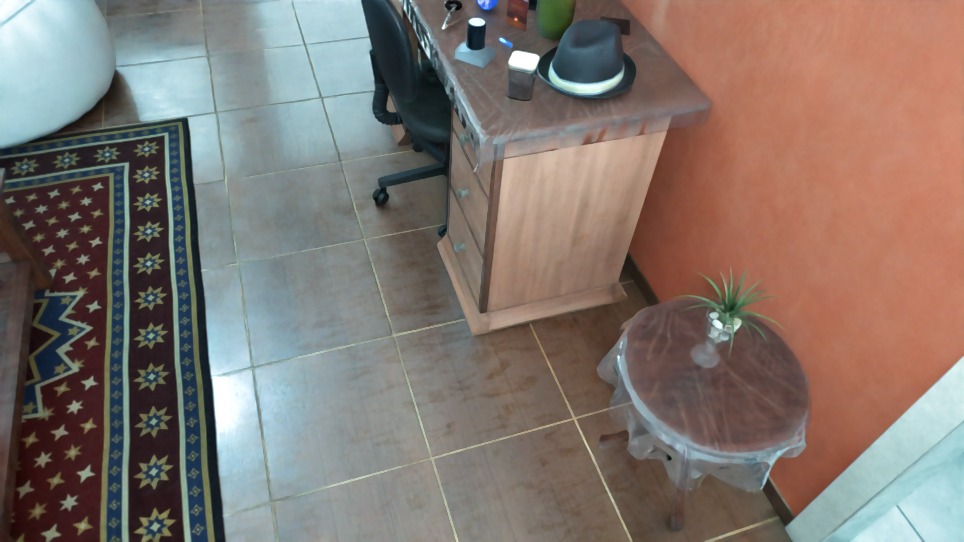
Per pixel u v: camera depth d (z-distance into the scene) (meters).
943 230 1.229
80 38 2.601
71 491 1.792
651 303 2.296
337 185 2.616
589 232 2.044
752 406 1.503
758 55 1.586
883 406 1.443
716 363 1.572
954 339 1.252
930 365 1.312
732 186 1.773
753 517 1.860
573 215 1.962
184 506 1.781
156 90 2.934
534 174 1.787
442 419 1.996
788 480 1.799
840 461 1.599
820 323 1.570
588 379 2.115
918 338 1.326
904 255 1.318
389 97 2.907
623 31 1.949
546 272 2.124
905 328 1.350
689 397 1.508
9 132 2.538
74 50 2.581
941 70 1.172
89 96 2.713
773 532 1.836
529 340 2.198
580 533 1.803
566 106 1.710
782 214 1.616
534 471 1.908
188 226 2.420
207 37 3.221
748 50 1.614
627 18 2.012
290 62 3.128
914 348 1.339
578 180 1.859
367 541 1.758
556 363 2.146
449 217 2.314
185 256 2.330
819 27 1.401
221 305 2.216
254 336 2.146
